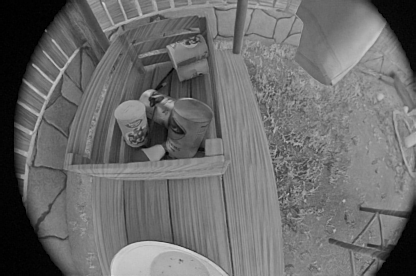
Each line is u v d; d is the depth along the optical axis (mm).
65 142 533
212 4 654
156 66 488
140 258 226
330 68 132
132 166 152
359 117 687
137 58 392
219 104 183
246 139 379
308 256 416
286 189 536
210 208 315
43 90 339
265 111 668
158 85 423
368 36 71
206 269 253
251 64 794
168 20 300
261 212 311
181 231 292
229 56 506
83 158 178
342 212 479
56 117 460
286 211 502
